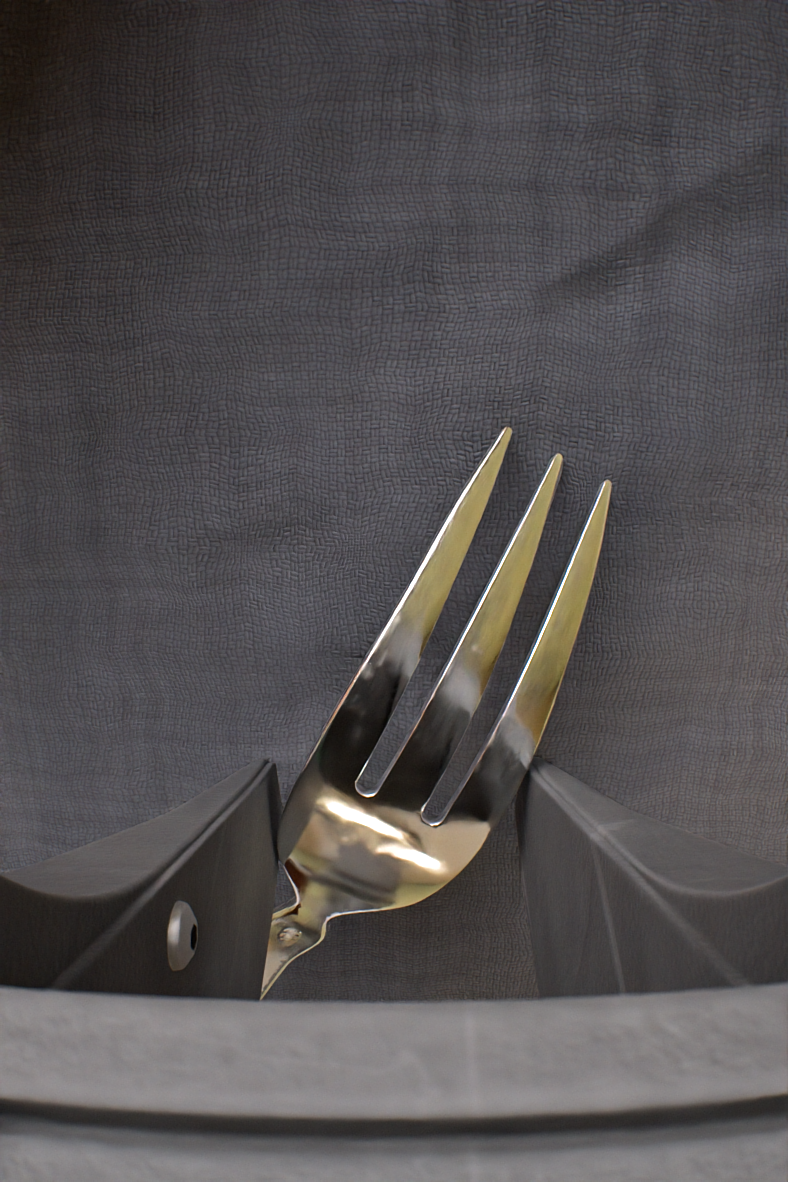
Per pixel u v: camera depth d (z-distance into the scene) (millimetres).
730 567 142
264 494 141
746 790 157
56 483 142
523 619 147
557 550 142
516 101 118
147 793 162
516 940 171
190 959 86
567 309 129
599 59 115
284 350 133
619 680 151
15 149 122
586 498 139
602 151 120
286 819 136
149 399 136
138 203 125
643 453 136
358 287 129
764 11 111
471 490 131
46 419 138
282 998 179
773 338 129
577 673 150
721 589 144
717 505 139
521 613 147
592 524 134
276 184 124
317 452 138
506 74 117
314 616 148
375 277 128
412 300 129
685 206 122
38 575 148
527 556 132
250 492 141
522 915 169
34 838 167
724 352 130
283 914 153
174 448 139
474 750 156
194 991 93
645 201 122
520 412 135
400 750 131
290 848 139
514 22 114
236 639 150
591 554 134
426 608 128
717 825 160
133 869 84
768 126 117
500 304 129
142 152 122
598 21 113
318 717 155
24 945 55
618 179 122
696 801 158
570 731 154
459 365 133
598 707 153
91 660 153
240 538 144
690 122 118
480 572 144
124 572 147
